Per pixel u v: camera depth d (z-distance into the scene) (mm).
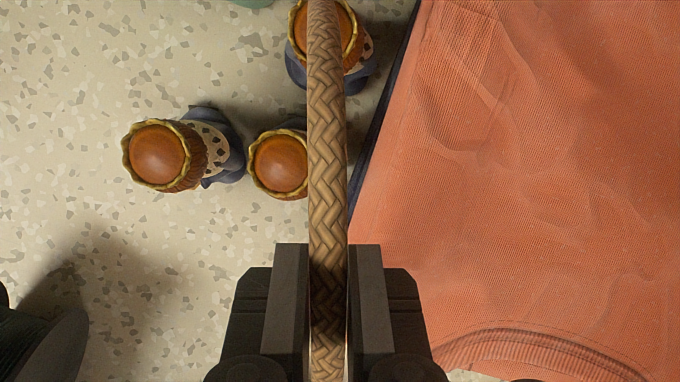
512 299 339
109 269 382
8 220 367
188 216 380
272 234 390
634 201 327
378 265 115
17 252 372
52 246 374
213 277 392
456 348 340
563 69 295
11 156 357
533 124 302
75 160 362
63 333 324
